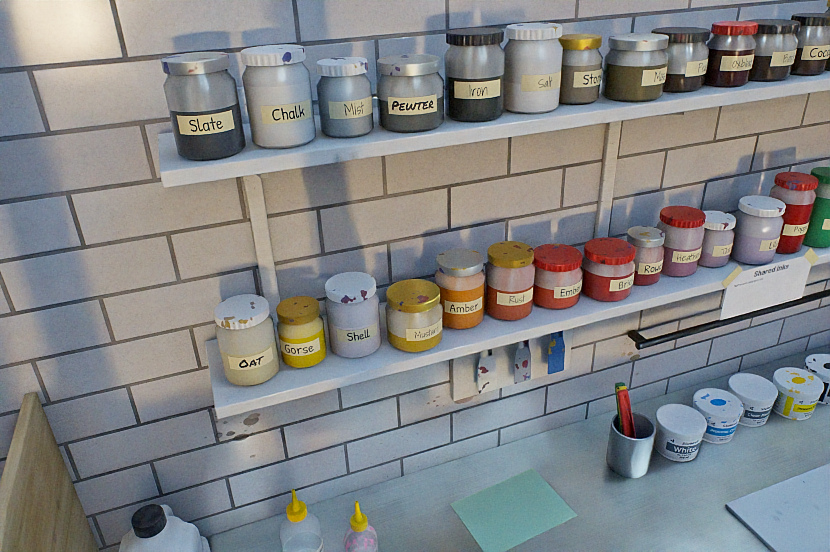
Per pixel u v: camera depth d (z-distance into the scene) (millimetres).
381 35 946
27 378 978
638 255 1125
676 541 1190
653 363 1505
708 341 1544
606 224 1249
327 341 1030
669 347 1501
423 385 1275
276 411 1173
